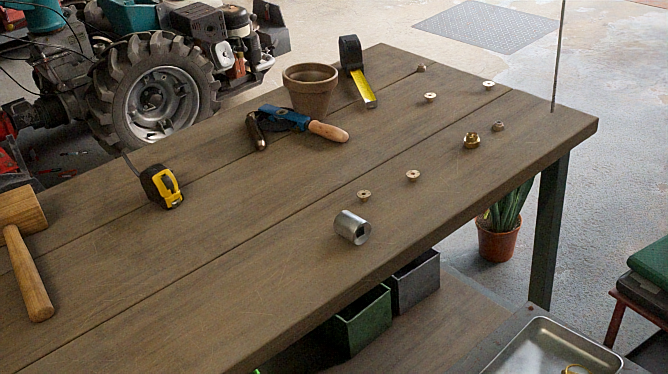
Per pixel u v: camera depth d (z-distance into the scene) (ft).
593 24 12.026
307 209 3.697
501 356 3.774
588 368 3.733
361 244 3.400
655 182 7.944
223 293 3.193
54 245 3.632
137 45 8.293
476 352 3.915
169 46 8.470
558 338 3.919
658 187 7.857
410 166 3.962
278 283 3.216
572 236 7.270
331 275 3.230
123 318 3.113
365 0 14.187
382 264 3.273
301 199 3.782
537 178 8.229
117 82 8.164
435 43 11.959
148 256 3.479
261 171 4.065
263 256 3.395
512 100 4.523
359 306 5.552
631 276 4.627
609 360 3.719
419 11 13.357
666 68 10.349
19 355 2.977
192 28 8.747
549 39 11.655
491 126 4.262
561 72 10.560
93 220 3.795
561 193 4.532
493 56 11.283
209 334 2.979
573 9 12.707
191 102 9.150
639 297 4.511
